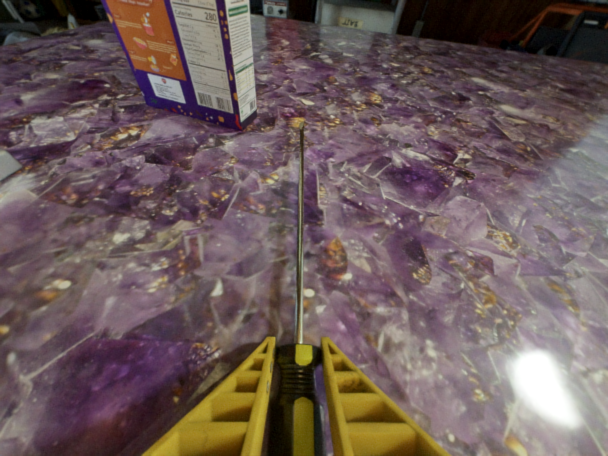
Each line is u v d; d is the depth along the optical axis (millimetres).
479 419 106
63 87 288
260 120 270
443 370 118
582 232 189
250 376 85
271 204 184
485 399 111
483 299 145
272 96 315
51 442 92
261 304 133
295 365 98
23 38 1700
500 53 571
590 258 172
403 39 593
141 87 256
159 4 187
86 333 117
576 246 179
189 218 169
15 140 213
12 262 138
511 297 147
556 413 110
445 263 160
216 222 169
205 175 201
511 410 109
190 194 185
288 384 95
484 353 125
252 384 85
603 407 113
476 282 152
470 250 169
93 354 112
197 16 184
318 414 88
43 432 94
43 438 92
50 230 154
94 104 267
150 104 270
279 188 197
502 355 125
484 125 304
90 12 3428
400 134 273
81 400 101
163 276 139
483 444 101
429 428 103
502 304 143
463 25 2741
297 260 138
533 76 464
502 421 106
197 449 63
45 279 133
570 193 222
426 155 247
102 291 131
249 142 239
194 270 143
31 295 127
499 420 107
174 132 241
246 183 198
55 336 115
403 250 165
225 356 115
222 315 127
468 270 158
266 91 324
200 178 198
